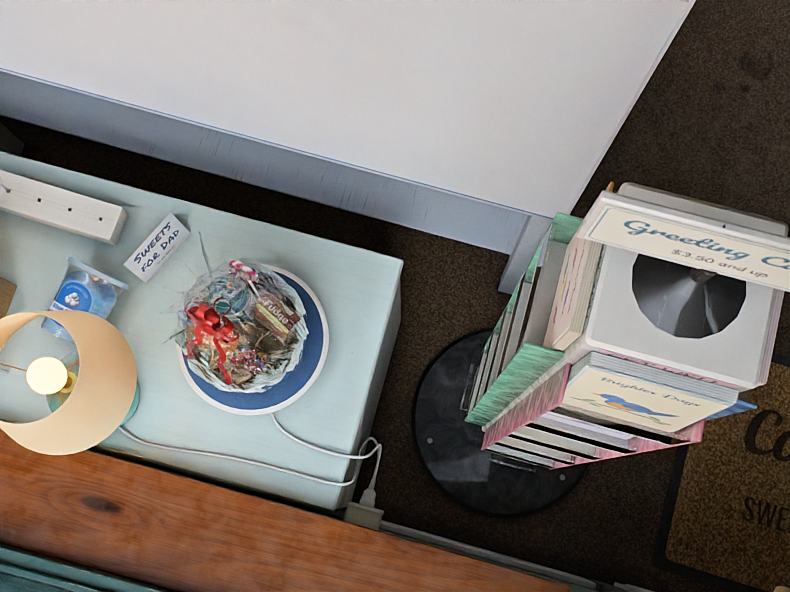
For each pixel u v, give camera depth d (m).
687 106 2.501
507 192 1.611
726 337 0.818
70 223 1.845
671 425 0.965
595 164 1.393
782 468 2.308
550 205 1.614
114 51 1.492
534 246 1.926
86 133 2.233
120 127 2.237
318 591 1.704
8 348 1.842
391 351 2.318
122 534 1.723
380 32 1.179
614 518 2.290
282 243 1.886
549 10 1.023
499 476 2.283
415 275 2.408
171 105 1.661
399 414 2.337
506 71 1.185
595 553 2.274
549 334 0.981
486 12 1.063
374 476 1.942
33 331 1.849
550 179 1.498
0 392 1.825
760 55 2.530
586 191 2.454
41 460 1.749
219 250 1.883
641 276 0.823
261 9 1.210
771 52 2.532
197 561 1.714
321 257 1.881
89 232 1.841
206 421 1.816
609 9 0.990
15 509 1.731
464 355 2.346
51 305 1.770
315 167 2.220
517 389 1.238
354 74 1.320
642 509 2.295
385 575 1.710
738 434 2.324
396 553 1.718
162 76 1.537
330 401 1.824
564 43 1.081
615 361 0.834
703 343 0.817
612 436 1.207
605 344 0.817
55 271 1.873
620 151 2.476
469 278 2.407
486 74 1.208
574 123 1.276
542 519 2.289
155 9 1.300
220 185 2.453
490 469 2.285
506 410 1.463
